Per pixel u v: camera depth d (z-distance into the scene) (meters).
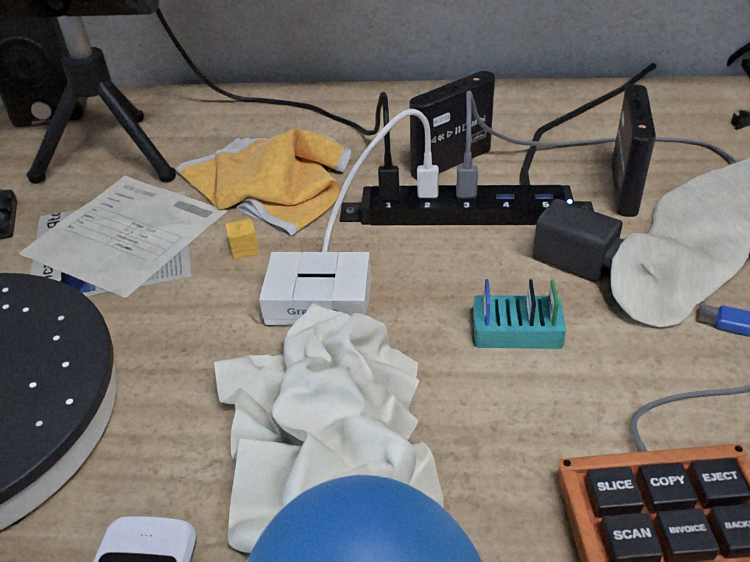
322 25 0.767
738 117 0.671
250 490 0.401
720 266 0.517
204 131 0.716
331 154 0.638
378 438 0.389
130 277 0.558
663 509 0.376
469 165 0.566
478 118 0.612
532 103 0.726
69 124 0.738
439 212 0.581
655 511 0.377
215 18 0.769
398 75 0.799
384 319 0.513
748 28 0.743
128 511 0.411
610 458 0.399
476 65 0.786
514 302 0.497
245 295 0.538
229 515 0.402
